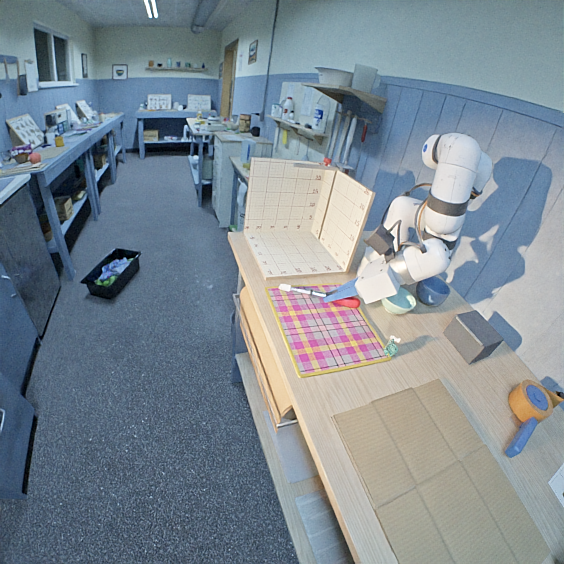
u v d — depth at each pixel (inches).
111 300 72.76
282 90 78.56
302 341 24.09
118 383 54.38
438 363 23.91
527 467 15.67
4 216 43.33
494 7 18.44
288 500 32.95
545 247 21.85
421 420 18.85
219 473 43.97
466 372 23.29
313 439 17.58
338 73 41.41
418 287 30.34
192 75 174.77
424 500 14.19
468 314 25.66
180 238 101.80
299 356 22.79
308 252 35.24
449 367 23.63
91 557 29.47
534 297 23.67
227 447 47.89
